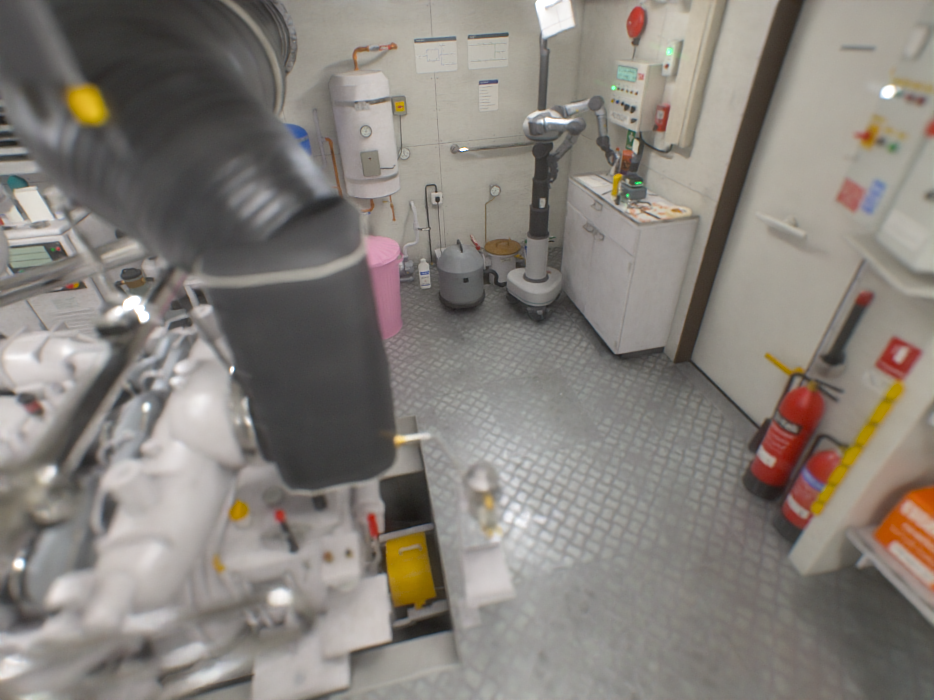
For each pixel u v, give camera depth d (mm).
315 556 1684
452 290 3463
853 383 1816
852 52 1747
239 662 846
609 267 2850
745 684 1575
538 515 2118
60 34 1073
